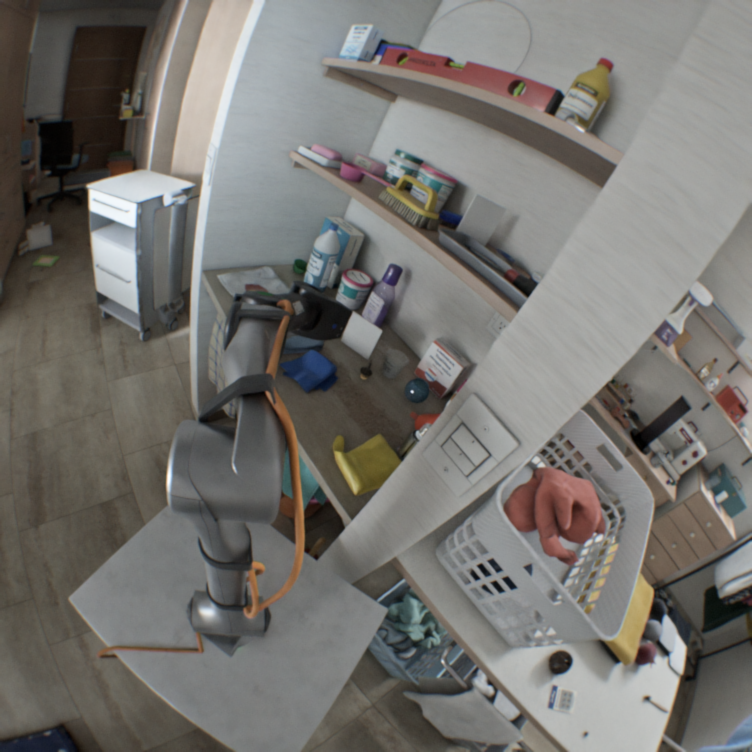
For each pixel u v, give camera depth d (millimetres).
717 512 1245
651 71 348
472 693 503
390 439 789
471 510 808
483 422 334
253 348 247
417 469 434
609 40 370
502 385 316
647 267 192
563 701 492
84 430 1193
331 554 717
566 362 263
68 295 1613
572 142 360
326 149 766
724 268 1258
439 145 797
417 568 649
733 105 91
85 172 2866
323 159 751
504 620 566
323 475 655
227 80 592
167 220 1256
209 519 189
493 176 724
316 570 588
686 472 1640
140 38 1932
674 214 164
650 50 320
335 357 911
